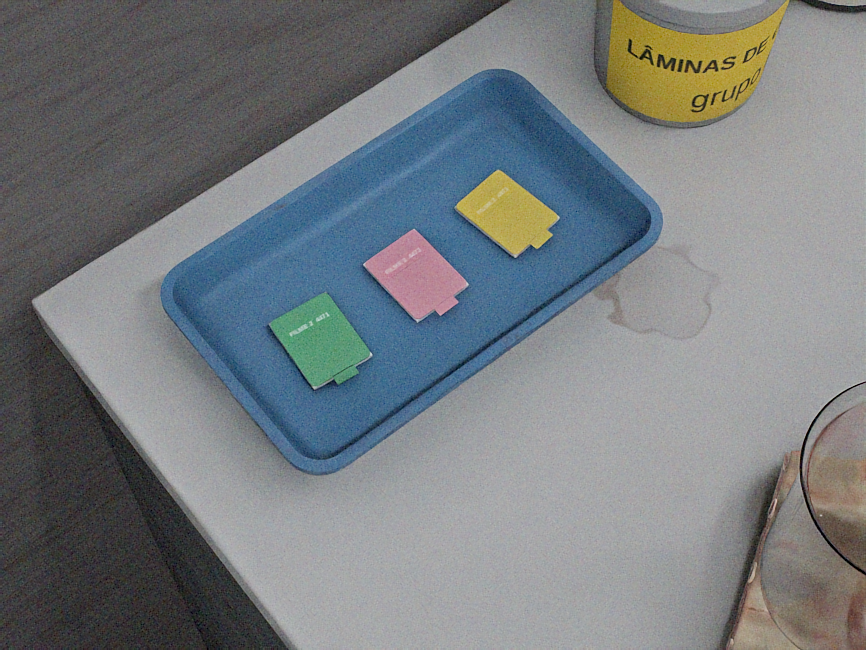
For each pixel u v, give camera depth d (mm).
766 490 686
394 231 757
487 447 698
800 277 743
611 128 791
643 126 791
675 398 710
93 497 957
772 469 691
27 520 921
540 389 713
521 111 782
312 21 749
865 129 789
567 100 800
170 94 716
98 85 677
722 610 657
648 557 670
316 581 665
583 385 714
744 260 748
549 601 660
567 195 767
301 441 696
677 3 703
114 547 1029
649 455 695
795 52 816
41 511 925
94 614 1087
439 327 728
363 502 684
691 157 781
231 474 692
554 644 650
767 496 684
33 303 740
